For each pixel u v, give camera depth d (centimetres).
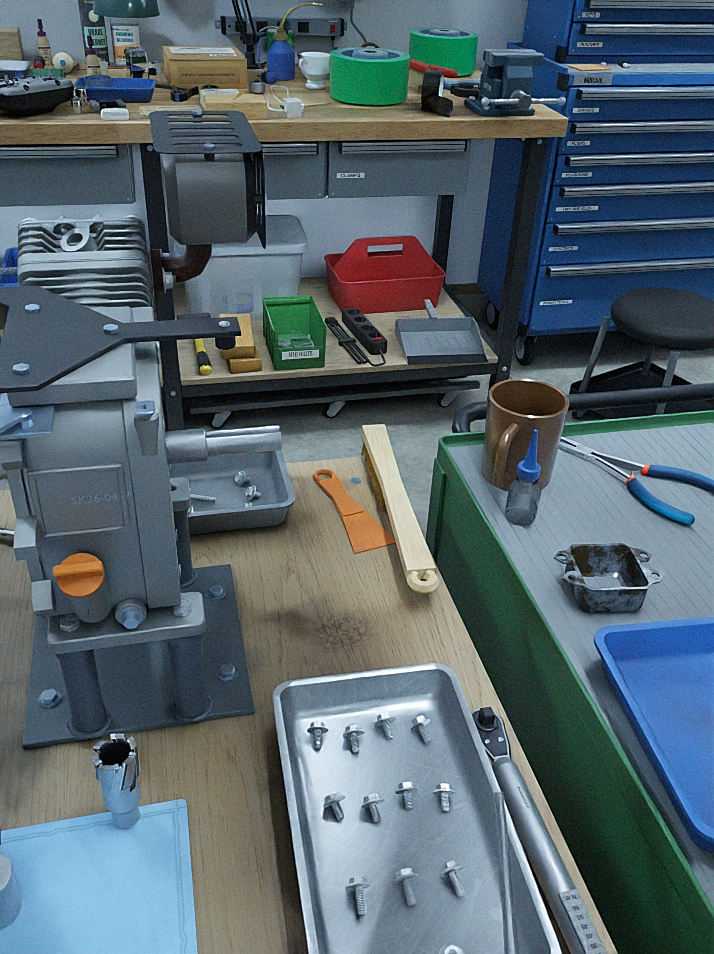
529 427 85.5
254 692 72.8
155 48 256.6
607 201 264.8
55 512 56.2
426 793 64.2
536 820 61.5
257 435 66.3
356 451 251.9
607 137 253.3
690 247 280.7
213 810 63.5
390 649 77.5
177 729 69.3
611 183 261.9
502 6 272.0
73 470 54.5
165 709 70.2
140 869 59.4
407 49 272.6
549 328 285.8
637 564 76.9
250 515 89.2
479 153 296.5
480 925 56.3
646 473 93.5
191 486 96.5
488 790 61.8
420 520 225.7
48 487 55.1
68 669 63.7
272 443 66.5
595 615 75.5
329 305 283.7
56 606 60.7
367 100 217.1
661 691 68.4
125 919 56.6
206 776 65.8
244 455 98.5
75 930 55.9
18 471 53.9
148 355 58.6
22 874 58.8
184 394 240.8
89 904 57.3
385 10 264.9
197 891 58.4
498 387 90.3
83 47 252.3
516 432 85.1
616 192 261.0
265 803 64.1
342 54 222.6
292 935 56.3
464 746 66.2
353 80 215.3
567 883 57.6
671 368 238.8
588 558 79.3
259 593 82.9
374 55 216.6
